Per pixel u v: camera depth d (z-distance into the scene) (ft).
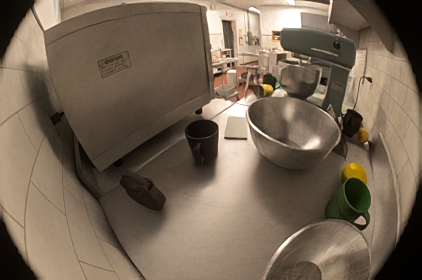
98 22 0.664
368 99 1.306
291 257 0.534
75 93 0.784
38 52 0.535
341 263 0.331
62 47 0.537
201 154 1.262
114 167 1.395
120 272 0.424
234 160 1.326
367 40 0.975
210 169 1.274
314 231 0.505
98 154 1.106
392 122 0.572
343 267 0.298
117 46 0.899
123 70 1.039
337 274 0.295
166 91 1.469
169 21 1.126
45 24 0.624
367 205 0.440
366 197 0.491
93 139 1.032
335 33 4.364
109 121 1.109
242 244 0.729
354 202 0.611
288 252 0.538
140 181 0.781
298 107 1.348
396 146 0.463
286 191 0.980
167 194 1.100
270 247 0.674
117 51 0.921
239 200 0.996
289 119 1.449
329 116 1.022
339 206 0.577
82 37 0.631
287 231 0.730
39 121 0.500
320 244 0.505
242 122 1.780
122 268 0.478
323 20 4.406
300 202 0.875
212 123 1.339
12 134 0.178
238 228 0.824
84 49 0.696
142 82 1.226
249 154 1.363
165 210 0.984
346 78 1.172
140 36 1.005
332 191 0.855
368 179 0.774
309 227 0.477
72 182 0.704
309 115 1.272
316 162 0.857
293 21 11.324
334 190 0.855
